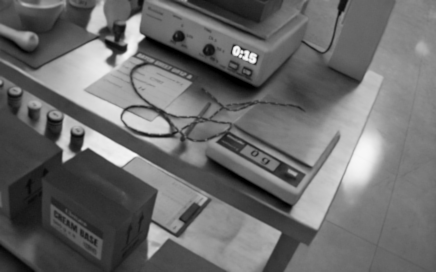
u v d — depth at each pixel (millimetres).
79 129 1716
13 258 1511
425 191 2440
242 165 785
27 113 1789
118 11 1090
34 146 1435
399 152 2689
